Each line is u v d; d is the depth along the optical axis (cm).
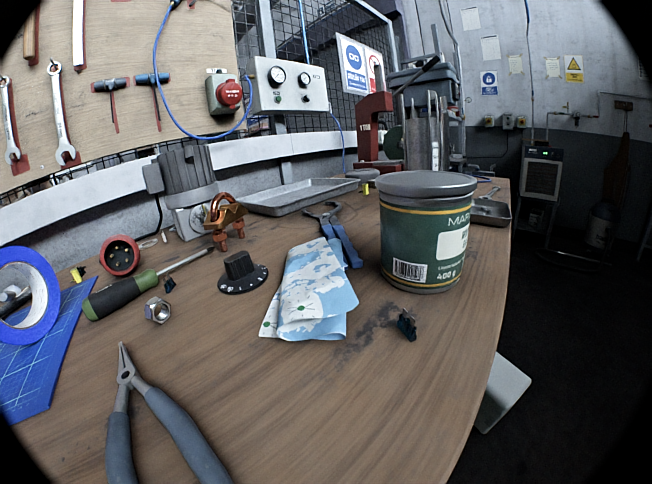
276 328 15.1
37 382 8.3
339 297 16.4
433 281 17.0
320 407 10.2
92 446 6.1
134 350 14.2
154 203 56.2
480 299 15.7
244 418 9.7
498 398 48.4
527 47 126.9
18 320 15.3
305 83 72.8
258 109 66.7
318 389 11.3
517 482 33.0
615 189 105.4
